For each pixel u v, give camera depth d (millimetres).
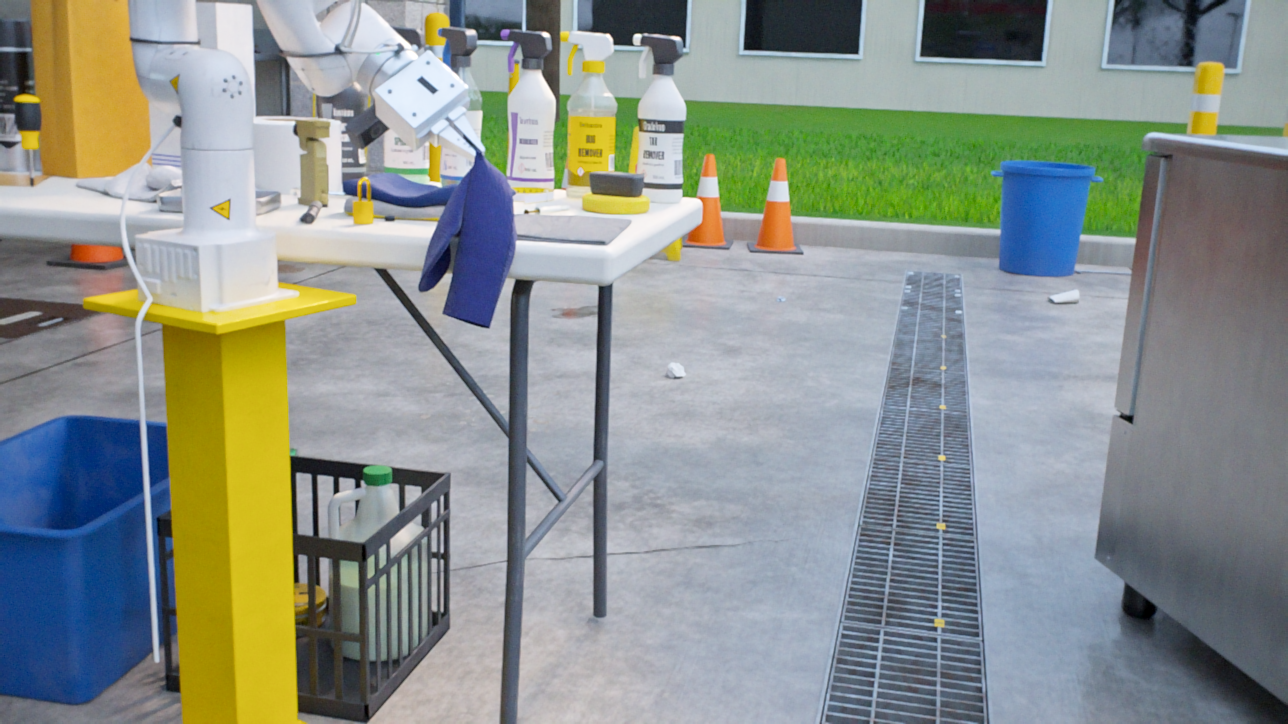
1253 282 1927
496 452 3138
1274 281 1880
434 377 3815
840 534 2696
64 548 1821
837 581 2455
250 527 1533
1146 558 2212
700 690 2015
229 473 1490
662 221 1801
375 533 1848
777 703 1985
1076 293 5373
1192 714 1997
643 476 3008
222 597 1533
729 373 4003
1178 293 2115
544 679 2029
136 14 1475
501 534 2618
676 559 2528
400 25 5991
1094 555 2382
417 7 6093
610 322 2074
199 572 1546
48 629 1862
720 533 2673
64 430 2331
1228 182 1984
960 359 4312
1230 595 1986
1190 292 2083
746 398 3723
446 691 1978
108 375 3701
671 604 2322
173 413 1515
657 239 1753
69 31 1966
